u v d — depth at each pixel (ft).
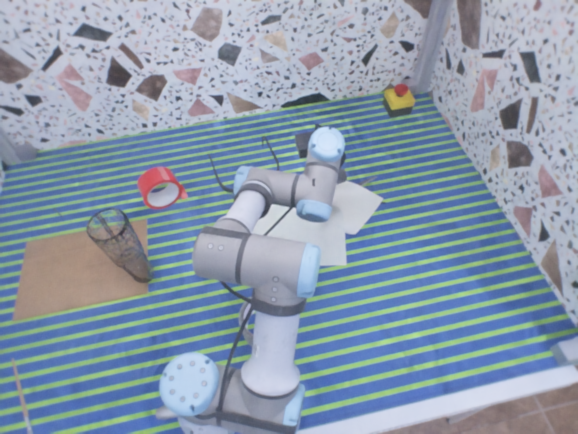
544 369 2.648
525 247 3.160
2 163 3.793
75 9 3.015
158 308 2.987
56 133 3.845
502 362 2.682
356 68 3.964
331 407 2.566
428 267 3.094
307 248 1.798
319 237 3.228
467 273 3.054
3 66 3.240
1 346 2.869
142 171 3.757
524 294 2.943
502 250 3.153
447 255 3.146
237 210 2.109
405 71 4.119
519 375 2.632
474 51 3.319
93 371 2.747
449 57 3.697
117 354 2.806
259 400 1.939
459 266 3.089
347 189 3.422
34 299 3.051
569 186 2.619
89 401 2.640
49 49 3.208
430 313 2.889
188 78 3.669
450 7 3.500
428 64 3.981
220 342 2.827
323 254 3.174
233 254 1.797
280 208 3.254
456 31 3.512
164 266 3.183
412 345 2.766
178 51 3.444
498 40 3.012
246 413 1.988
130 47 3.331
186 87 3.739
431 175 3.603
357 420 2.528
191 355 2.111
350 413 2.543
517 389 2.595
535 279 3.006
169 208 3.503
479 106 3.396
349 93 4.196
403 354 2.735
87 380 2.715
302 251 1.785
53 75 3.385
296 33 3.537
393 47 3.859
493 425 5.050
